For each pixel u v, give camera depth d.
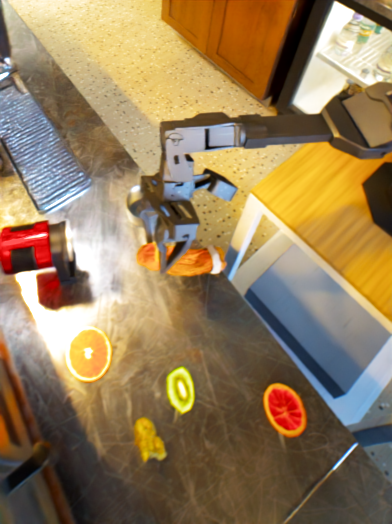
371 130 0.611
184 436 0.624
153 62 2.437
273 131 0.622
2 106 1.109
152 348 0.705
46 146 0.986
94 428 0.638
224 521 0.561
